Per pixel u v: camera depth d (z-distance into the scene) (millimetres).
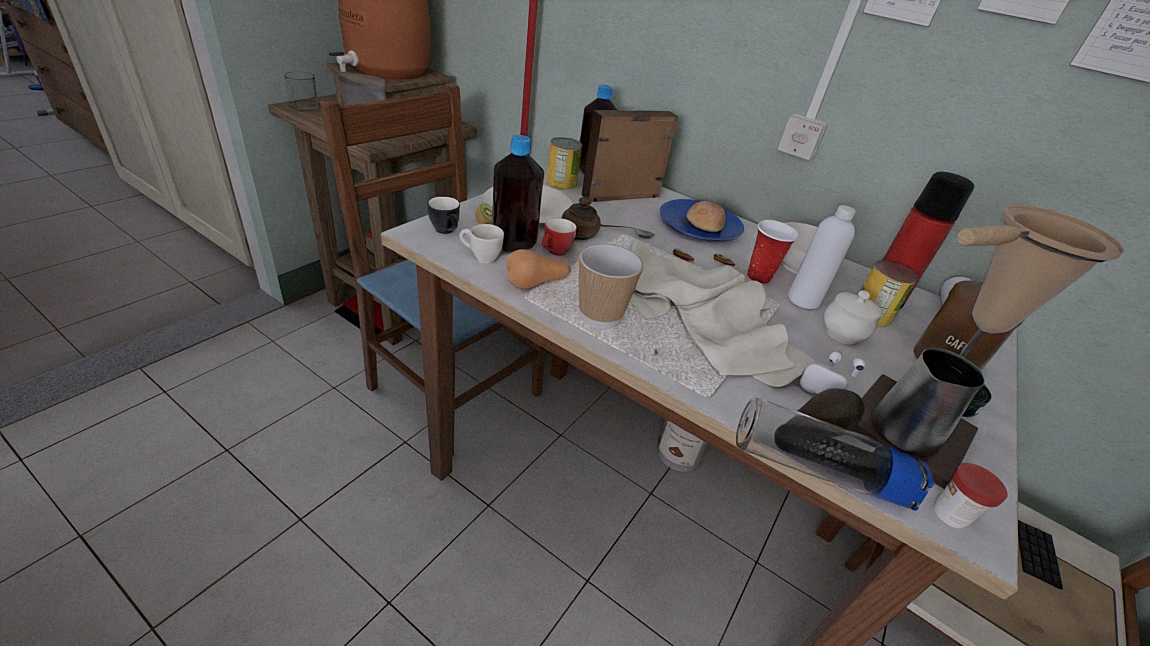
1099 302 1028
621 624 1260
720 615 1311
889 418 751
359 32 1438
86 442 1431
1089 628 928
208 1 1391
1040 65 930
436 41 1665
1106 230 976
